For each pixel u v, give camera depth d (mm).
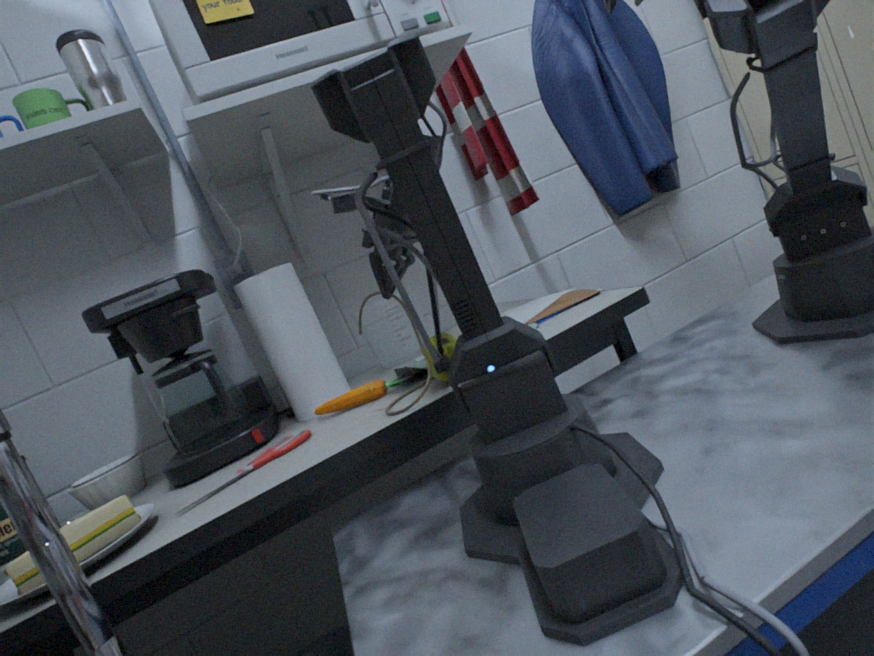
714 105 1654
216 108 808
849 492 362
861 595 656
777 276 670
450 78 1245
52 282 1095
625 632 333
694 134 1625
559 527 378
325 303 1264
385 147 424
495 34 1430
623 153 1419
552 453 465
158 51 1174
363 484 717
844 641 611
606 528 354
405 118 418
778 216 628
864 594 656
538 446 465
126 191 1135
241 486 713
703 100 1641
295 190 1253
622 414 643
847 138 1392
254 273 1162
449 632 403
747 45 480
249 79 831
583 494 407
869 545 342
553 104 1470
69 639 607
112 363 1122
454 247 458
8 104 1084
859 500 352
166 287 870
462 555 498
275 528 680
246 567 1186
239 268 1124
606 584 341
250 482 713
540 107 1463
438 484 681
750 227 1679
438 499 638
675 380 670
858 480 369
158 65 1173
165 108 1174
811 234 636
